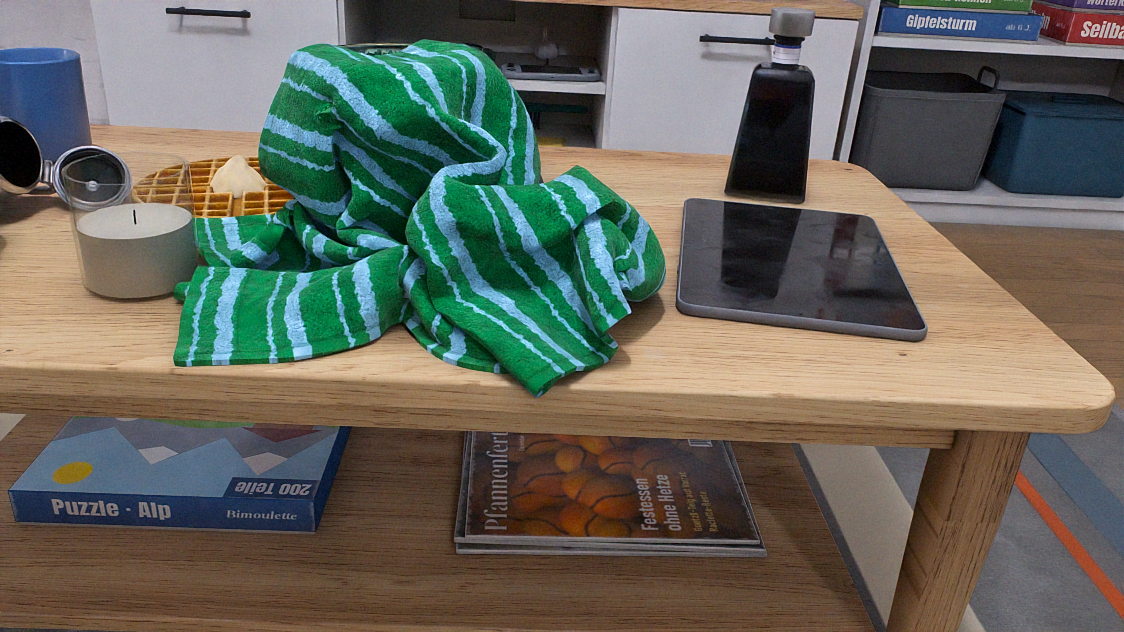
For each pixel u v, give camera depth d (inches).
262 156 24.85
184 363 21.19
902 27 78.78
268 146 24.64
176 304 24.20
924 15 78.30
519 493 34.02
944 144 83.38
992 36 78.95
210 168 32.91
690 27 73.92
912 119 82.26
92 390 21.27
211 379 21.17
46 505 31.42
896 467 48.15
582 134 89.65
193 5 72.74
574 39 89.61
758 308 25.09
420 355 22.34
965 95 81.22
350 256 23.84
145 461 33.05
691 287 26.17
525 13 88.48
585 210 22.47
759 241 29.95
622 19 73.58
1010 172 85.72
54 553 30.69
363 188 23.70
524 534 31.90
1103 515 45.23
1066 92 92.02
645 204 33.94
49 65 32.42
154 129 39.83
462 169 22.54
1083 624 38.24
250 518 31.77
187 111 76.47
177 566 30.43
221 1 72.63
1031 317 26.36
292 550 31.44
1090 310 69.09
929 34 78.99
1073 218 86.43
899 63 90.56
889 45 78.74
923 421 21.90
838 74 75.71
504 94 24.87
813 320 24.62
